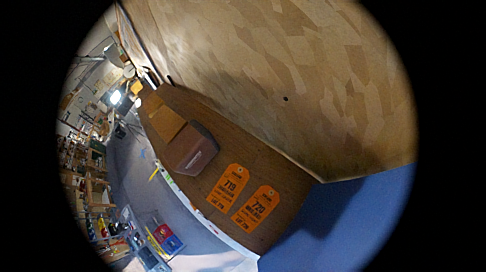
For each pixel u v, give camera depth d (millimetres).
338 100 80
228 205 208
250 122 267
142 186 1677
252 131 299
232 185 228
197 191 226
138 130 2440
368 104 51
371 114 53
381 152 56
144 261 420
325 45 51
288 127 182
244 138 280
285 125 184
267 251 144
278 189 216
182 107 357
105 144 2417
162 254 974
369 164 80
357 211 54
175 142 183
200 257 1044
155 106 258
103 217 789
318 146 156
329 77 72
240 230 179
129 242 557
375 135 58
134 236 614
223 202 211
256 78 145
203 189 228
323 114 109
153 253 566
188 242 1188
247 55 119
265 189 218
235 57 133
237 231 179
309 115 129
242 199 213
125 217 750
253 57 116
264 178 231
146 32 179
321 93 92
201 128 189
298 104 130
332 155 141
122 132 2286
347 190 92
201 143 183
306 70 86
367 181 63
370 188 53
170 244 1126
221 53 141
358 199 63
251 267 928
